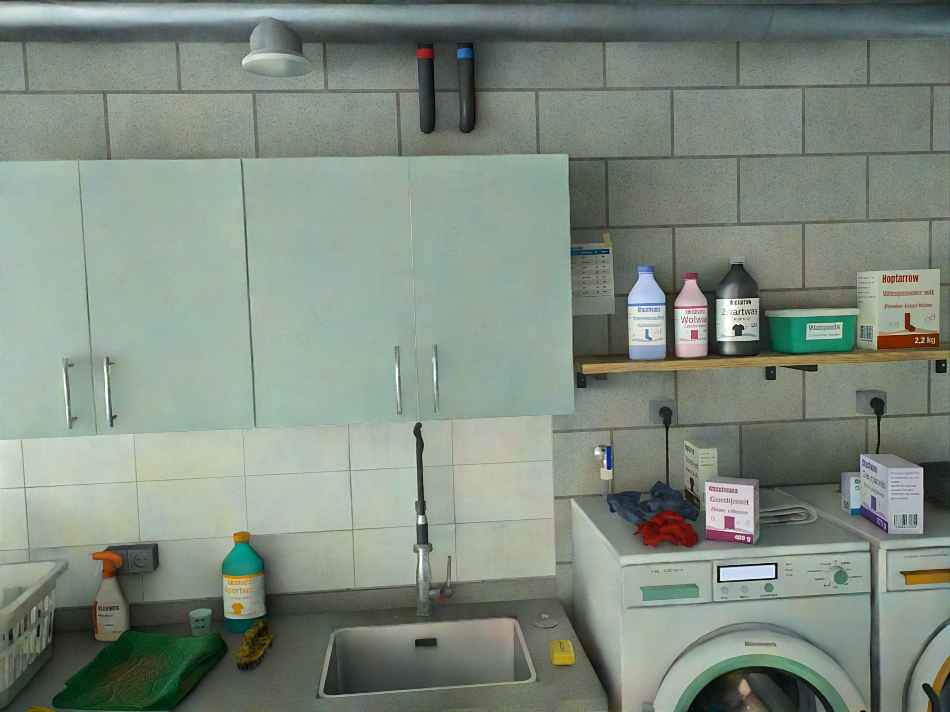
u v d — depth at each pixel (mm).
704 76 2400
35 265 1936
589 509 2260
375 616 2348
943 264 2507
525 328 2055
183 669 1912
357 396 2027
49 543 2310
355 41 2077
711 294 2446
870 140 2459
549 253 2048
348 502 2380
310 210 1986
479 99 2343
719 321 2216
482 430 2403
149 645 2110
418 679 2288
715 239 2435
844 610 1914
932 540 1921
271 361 2002
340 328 2012
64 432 1968
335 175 1986
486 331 2046
